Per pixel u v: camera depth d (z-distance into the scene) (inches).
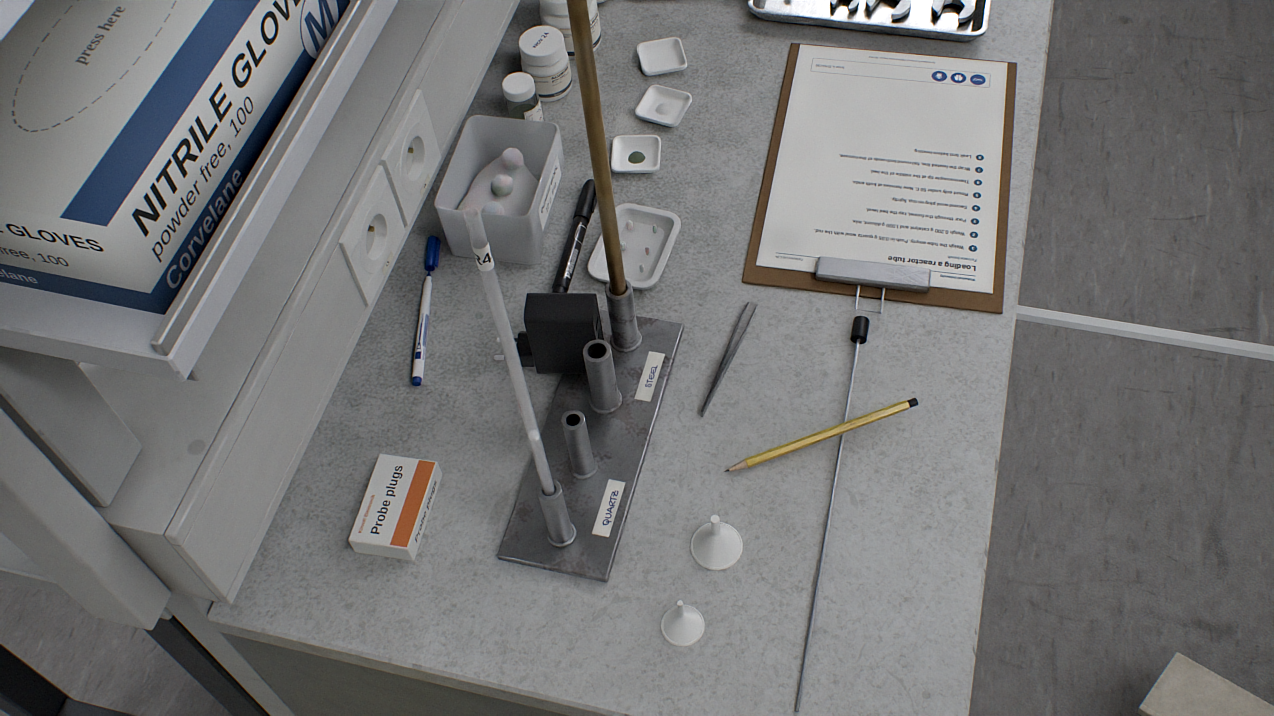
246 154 26.91
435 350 43.61
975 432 40.35
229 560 35.14
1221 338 83.44
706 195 46.97
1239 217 89.62
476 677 36.67
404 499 39.26
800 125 48.53
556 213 46.92
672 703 35.85
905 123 48.24
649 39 52.17
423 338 43.53
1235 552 74.93
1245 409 80.53
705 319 43.64
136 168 23.68
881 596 37.32
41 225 23.50
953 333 42.64
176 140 24.41
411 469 39.87
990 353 42.07
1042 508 77.40
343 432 41.89
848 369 42.06
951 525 38.52
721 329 43.35
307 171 39.43
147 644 75.96
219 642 40.66
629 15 53.12
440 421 41.90
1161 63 99.05
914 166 46.93
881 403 41.21
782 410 41.30
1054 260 88.44
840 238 45.15
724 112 49.43
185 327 24.90
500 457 40.94
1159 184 91.87
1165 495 77.38
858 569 37.87
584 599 37.87
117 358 25.01
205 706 73.46
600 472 40.02
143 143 24.06
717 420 41.23
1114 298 86.22
